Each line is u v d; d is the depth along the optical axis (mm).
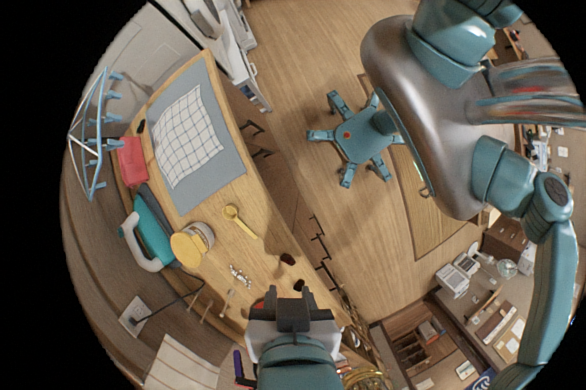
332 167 1186
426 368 1483
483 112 155
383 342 1504
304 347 88
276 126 1038
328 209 1271
